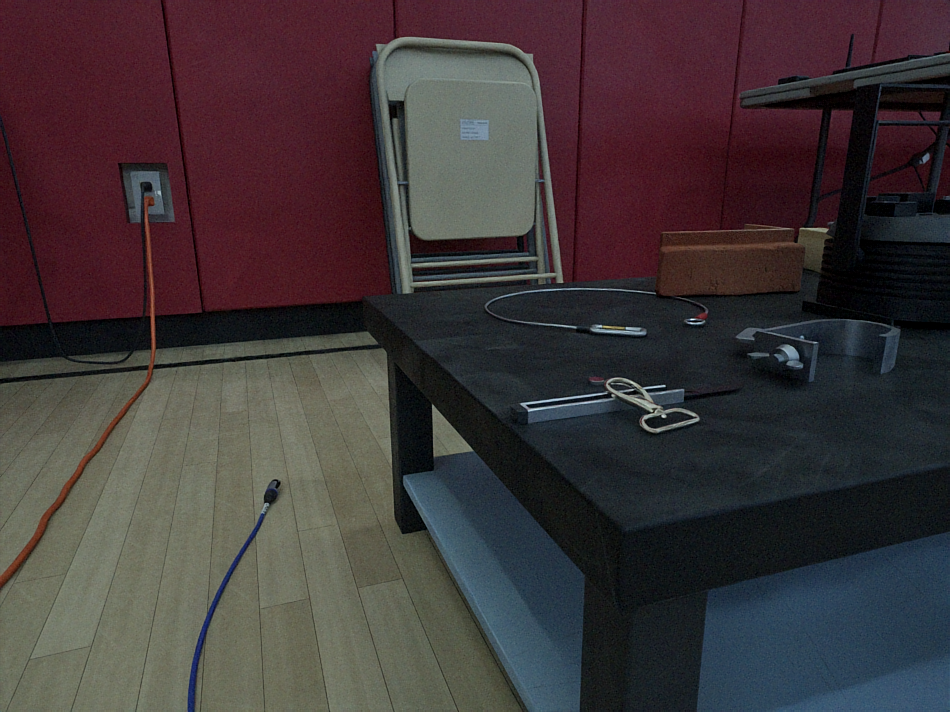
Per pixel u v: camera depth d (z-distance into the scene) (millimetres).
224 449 1207
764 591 632
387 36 1887
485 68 1783
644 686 354
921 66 1538
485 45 1752
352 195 1967
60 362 1805
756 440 384
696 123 2295
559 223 2218
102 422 1351
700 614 355
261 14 1769
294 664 670
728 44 2258
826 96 1997
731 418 419
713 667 536
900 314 657
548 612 604
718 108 2309
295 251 1954
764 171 2442
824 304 722
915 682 521
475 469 901
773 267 847
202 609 758
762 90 1986
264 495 1001
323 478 1084
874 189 2640
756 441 382
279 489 1032
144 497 1028
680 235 827
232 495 1030
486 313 755
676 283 831
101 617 748
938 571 664
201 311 1910
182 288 1877
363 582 803
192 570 834
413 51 1709
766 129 2398
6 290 1738
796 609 606
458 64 1760
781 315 726
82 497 1031
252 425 1324
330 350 1901
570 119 2136
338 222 1974
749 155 2402
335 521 947
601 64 2124
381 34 1881
